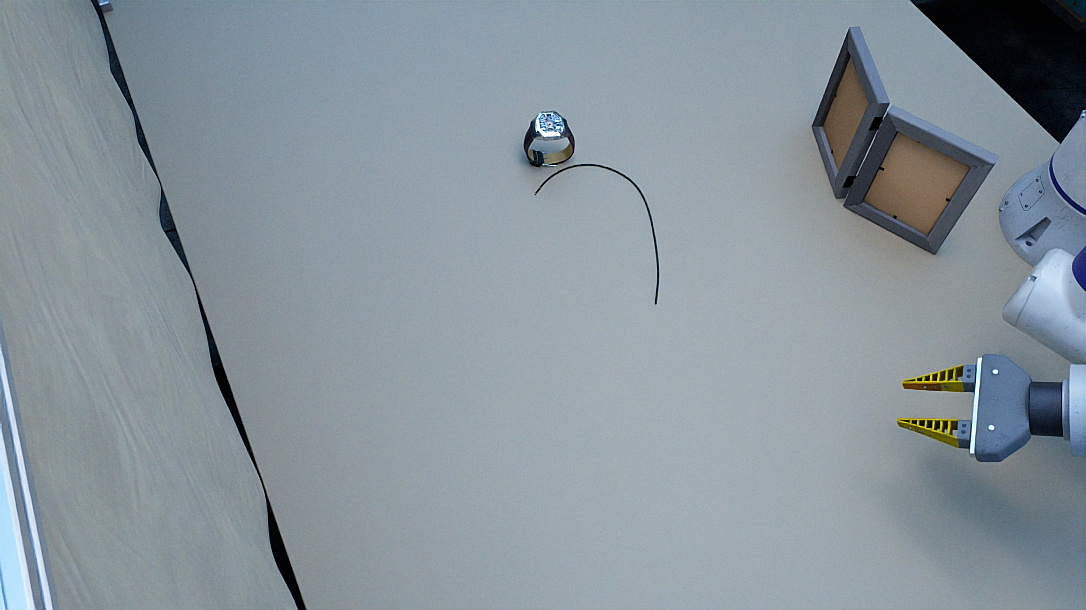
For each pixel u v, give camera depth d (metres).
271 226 1.321
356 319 1.238
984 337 1.237
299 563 1.059
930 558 1.072
